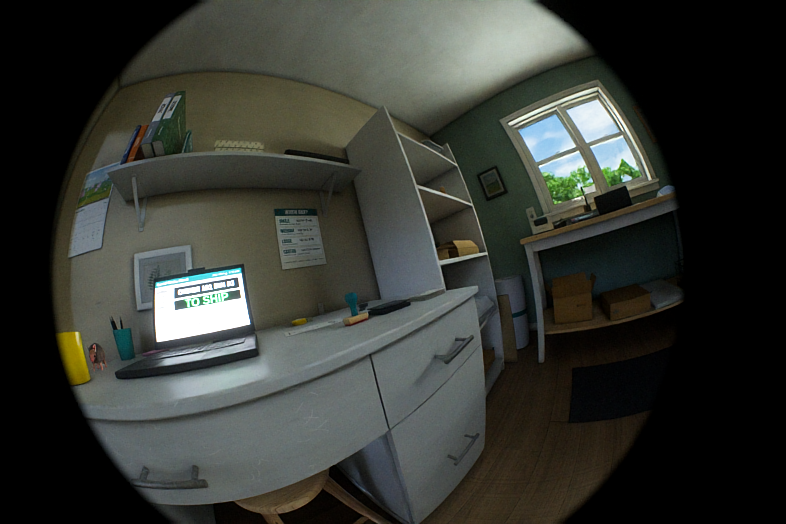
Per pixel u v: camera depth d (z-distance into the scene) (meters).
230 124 0.678
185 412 0.114
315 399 0.223
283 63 0.779
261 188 0.759
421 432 0.320
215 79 0.593
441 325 0.413
